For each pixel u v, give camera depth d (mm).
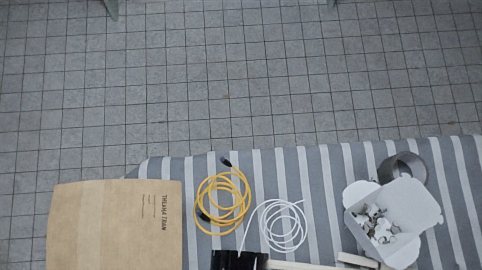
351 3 2305
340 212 1076
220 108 2118
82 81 2152
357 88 2158
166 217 904
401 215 994
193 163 1105
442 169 1110
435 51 2225
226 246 1048
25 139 2060
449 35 2253
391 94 2150
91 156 2039
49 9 2273
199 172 1098
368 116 2114
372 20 2275
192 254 1042
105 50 2206
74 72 2167
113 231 874
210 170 1100
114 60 2189
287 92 2147
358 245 1052
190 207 1075
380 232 1045
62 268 876
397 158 1089
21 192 1985
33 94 2129
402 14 2288
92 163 2029
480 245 1055
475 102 2142
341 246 1051
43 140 2059
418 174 1068
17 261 1894
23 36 2224
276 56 2206
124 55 2198
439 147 1124
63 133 2071
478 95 2153
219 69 2181
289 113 2114
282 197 1085
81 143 2057
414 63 2203
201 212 1072
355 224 901
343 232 1061
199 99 2131
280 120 2103
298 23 2265
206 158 1111
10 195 1980
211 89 2147
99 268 859
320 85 2160
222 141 2068
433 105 2135
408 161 1083
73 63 2181
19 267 1887
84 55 2195
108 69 2173
